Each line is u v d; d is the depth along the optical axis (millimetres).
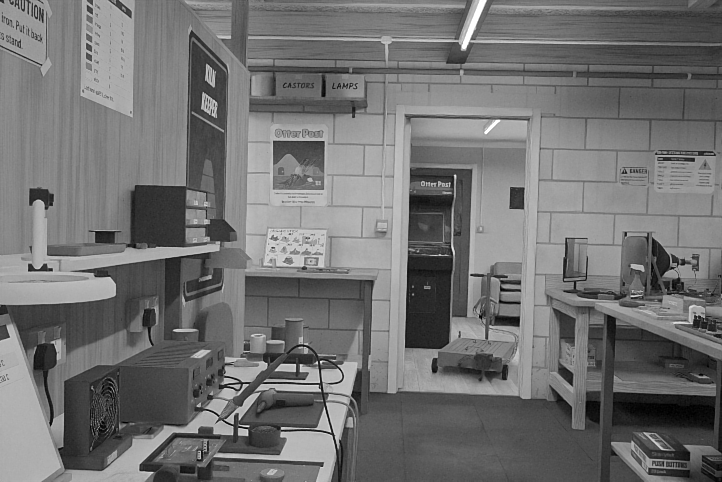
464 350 5589
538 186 4706
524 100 4691
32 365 1250
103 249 1317
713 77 4560
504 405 4542
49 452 1057
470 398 4715
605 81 4663
